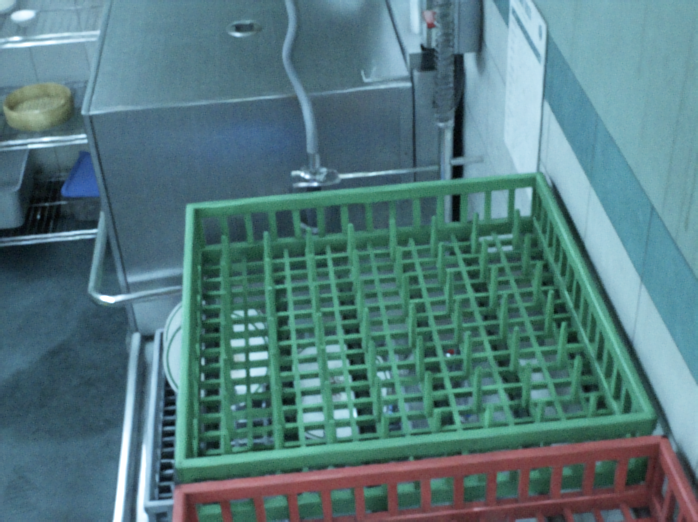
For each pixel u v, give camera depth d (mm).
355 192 1483
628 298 1213
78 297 3980
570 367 1299
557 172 1475
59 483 3237
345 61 2198
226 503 1074
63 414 3478
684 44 974
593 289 1281
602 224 1286
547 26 1444
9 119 3759
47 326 3850
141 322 2391
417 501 1148
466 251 1527
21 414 3488
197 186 2193
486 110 1939
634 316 1198
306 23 2360
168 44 2306
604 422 1104
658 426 1153
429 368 1331
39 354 3727
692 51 957
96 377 3616
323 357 1256
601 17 1211
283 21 2375
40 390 3577
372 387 1287
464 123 2186
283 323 1415
